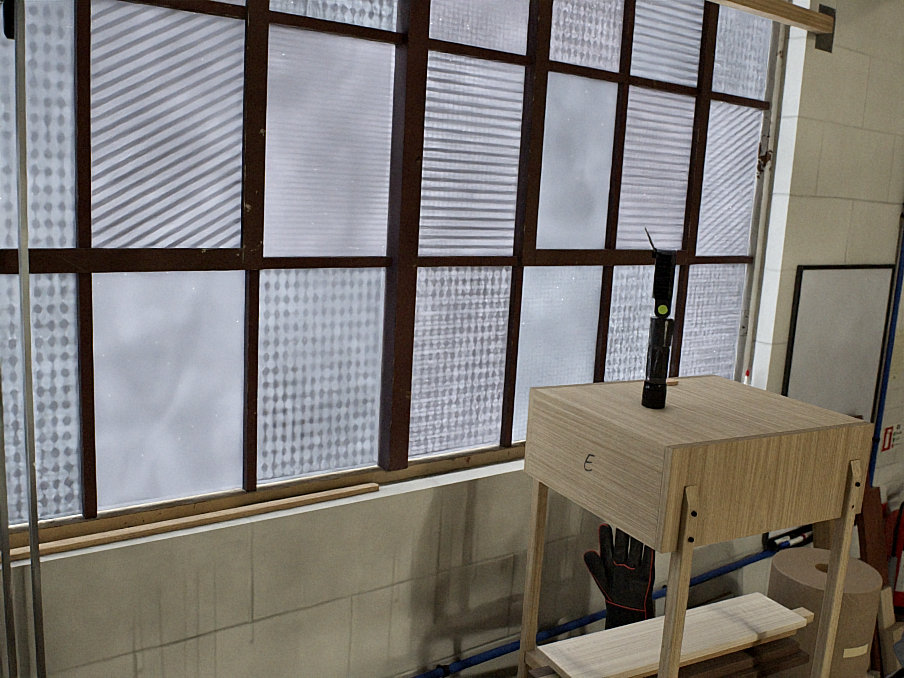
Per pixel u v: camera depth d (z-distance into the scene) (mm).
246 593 1649
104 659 1499
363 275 1795
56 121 1391
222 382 1648
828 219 2645
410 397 1870
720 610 1824
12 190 1370
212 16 1513
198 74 1517
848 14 2524
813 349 2702
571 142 2077
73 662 1466
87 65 1386
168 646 1569
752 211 2564
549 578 2161
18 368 1423
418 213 1798
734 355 2634
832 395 2825
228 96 1556
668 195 2321
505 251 2013
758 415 1571
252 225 1591
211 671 1632
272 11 1557
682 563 1367
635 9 2101
